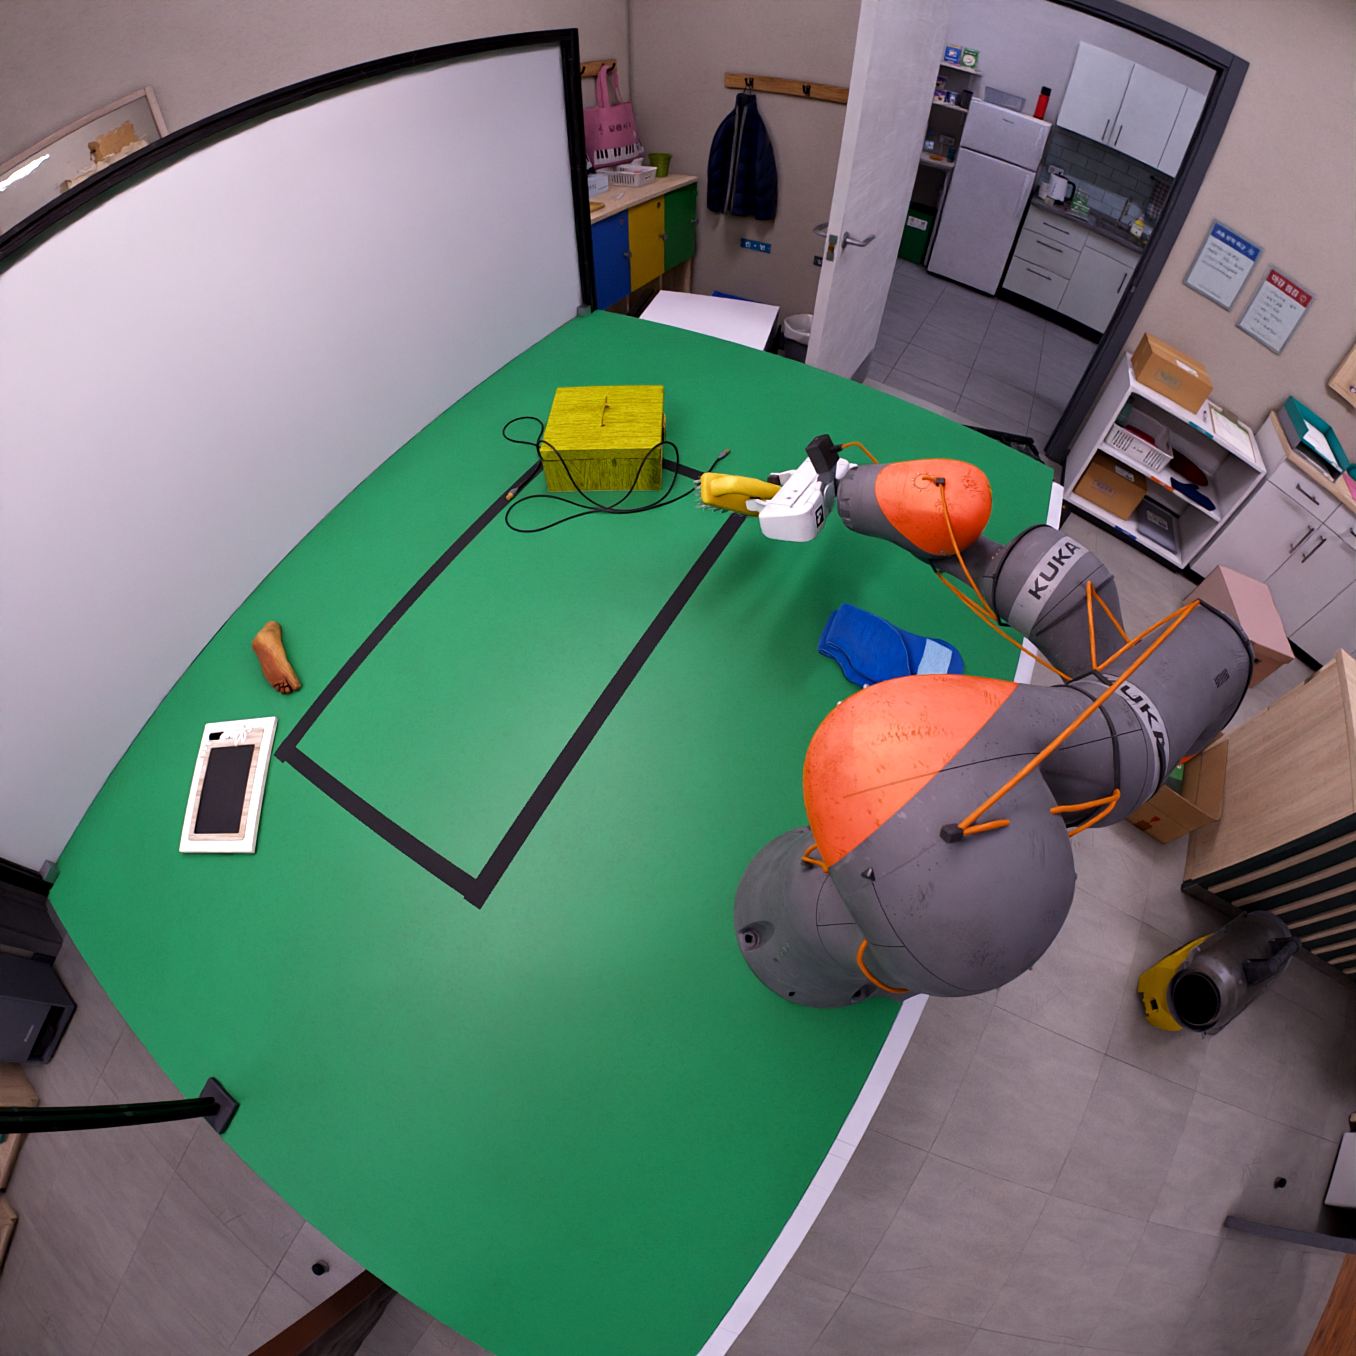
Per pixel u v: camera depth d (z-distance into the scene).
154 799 0.771
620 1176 0.577
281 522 0.955
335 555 0.998
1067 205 2.778
